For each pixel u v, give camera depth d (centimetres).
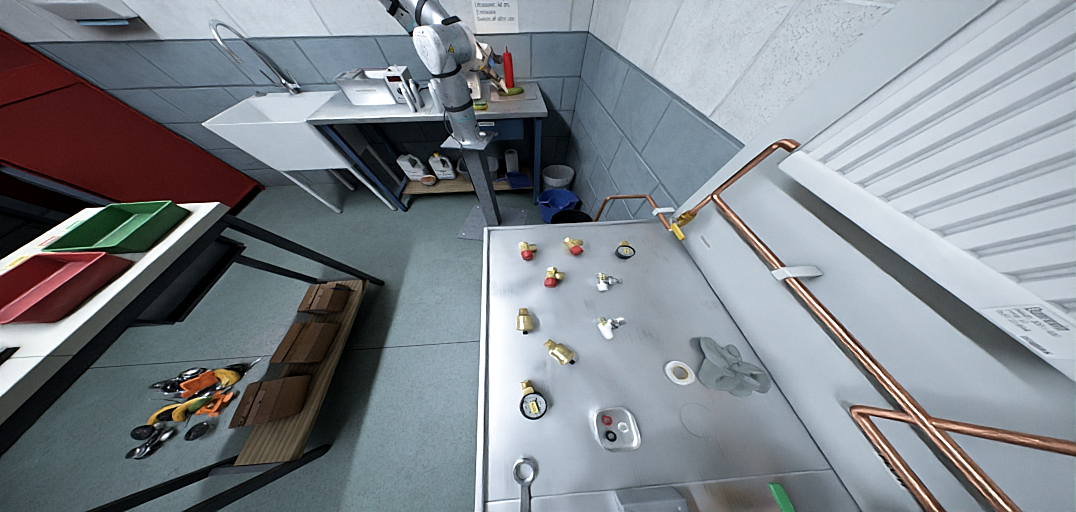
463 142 103.1
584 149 148.0
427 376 114.3
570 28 119.8
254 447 86.6
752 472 34.8
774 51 39.3
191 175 161.8
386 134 169.9
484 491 33.7
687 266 58.3
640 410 39.7
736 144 48.0
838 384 33.3
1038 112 16.6
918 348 26.1
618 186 104.3
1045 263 16.9
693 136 58.6
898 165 23.2
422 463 94.5
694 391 41.4
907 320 26.7
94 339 47.9
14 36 108.8
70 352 44.6
